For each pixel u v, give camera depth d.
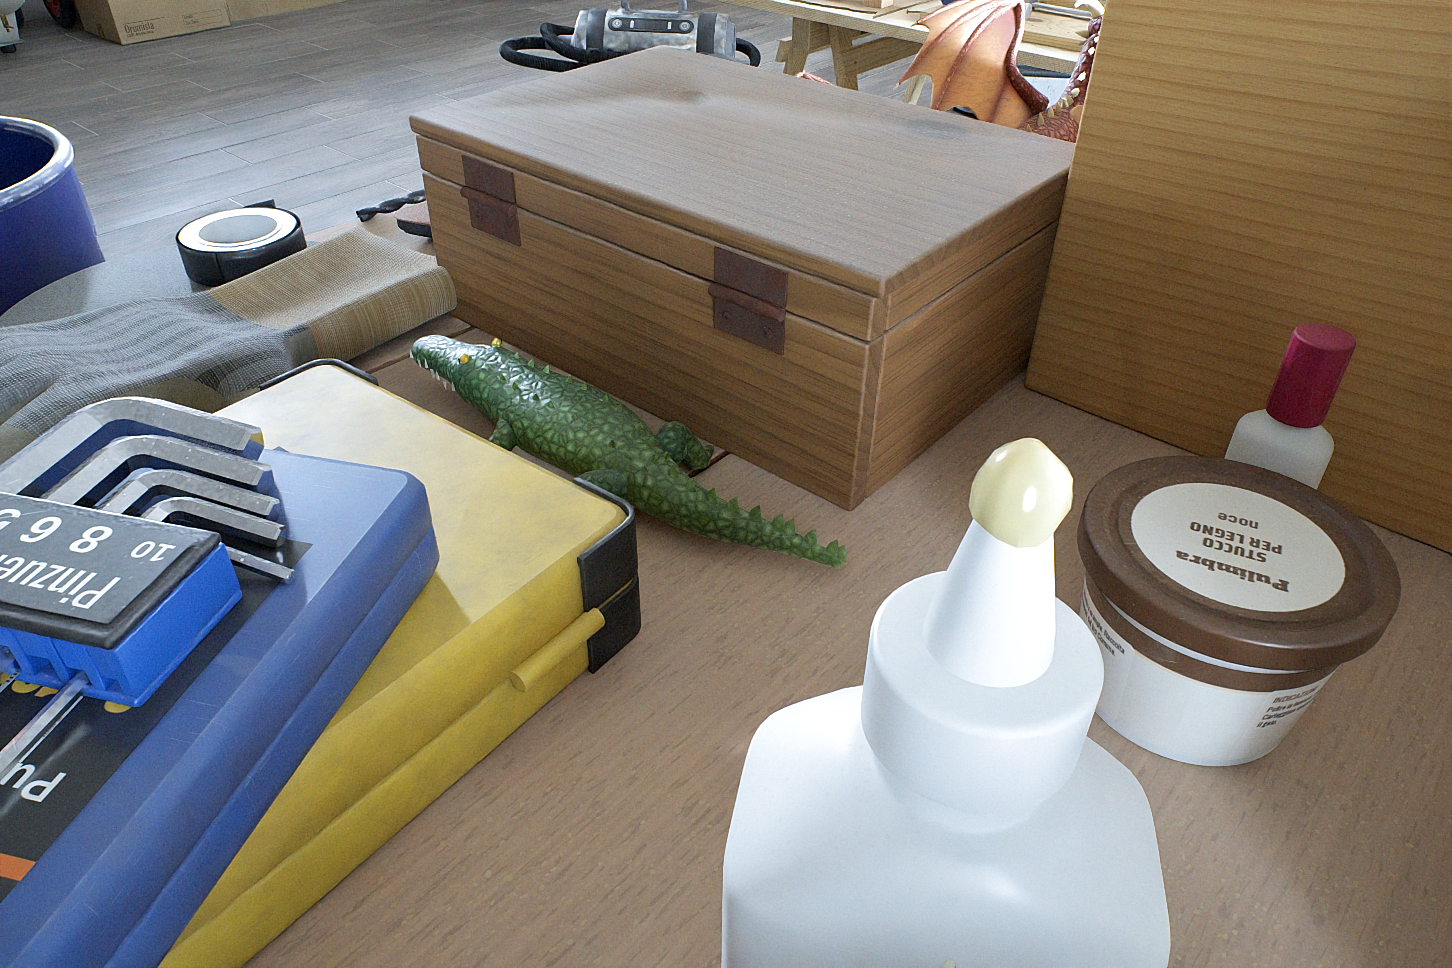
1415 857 0.266
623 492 0.358
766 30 3.877
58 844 0.178
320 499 0.256
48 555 0.209
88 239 0.604
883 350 0.347
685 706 0.304
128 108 3.033
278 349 0.405
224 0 3.839
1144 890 0.143
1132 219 0.385
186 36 3.708
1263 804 0.279
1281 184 0.346
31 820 0.181
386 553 0.249
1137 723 0.288
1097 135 0.379
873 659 0.131
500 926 0.248
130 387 0.363
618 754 0.290
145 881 0.182
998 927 0.134
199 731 0.198
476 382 0.396
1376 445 0.363
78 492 0.239
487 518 0.300
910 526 0.373
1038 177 0.393
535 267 0.435
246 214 0.541
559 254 0.421
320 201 2.478
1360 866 0.264
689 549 0.361
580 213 0.400
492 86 3.255
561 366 0.456
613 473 0.358
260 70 3.367
